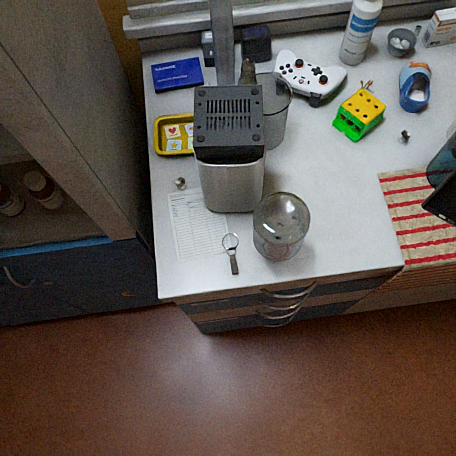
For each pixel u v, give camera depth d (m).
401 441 1.381
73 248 0.847
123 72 0.934
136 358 1.514
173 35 0.899
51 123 0.477
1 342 1.554
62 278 1.031
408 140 0.819
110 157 0.714
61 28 0.552
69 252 0.865
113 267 1.002
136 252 0.922
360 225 0.756
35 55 0.453
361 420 1.409
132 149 0.914
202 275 0.733
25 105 0.436
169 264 0.742
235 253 0.742
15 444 1.423
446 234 0.738
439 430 1.389
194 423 1.426
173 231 0.766
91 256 0.907
